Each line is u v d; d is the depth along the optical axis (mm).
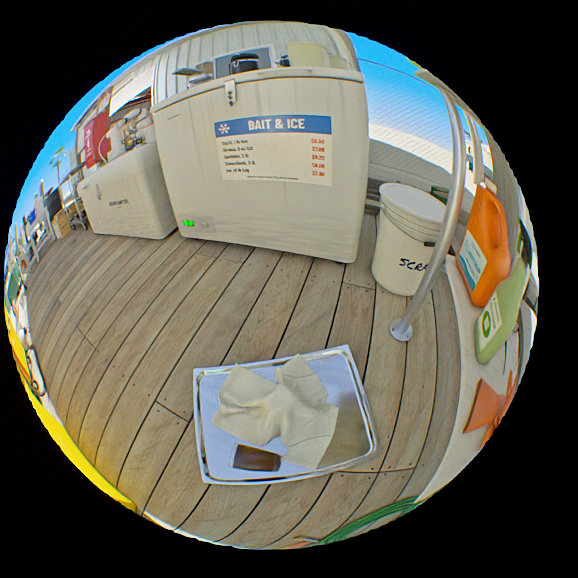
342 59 391
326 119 503
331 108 466
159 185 1026
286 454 439
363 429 464
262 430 472
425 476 232
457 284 363
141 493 243
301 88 438
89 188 1028
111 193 1051
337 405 533
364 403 513
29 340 626
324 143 570
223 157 723
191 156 754
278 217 843
